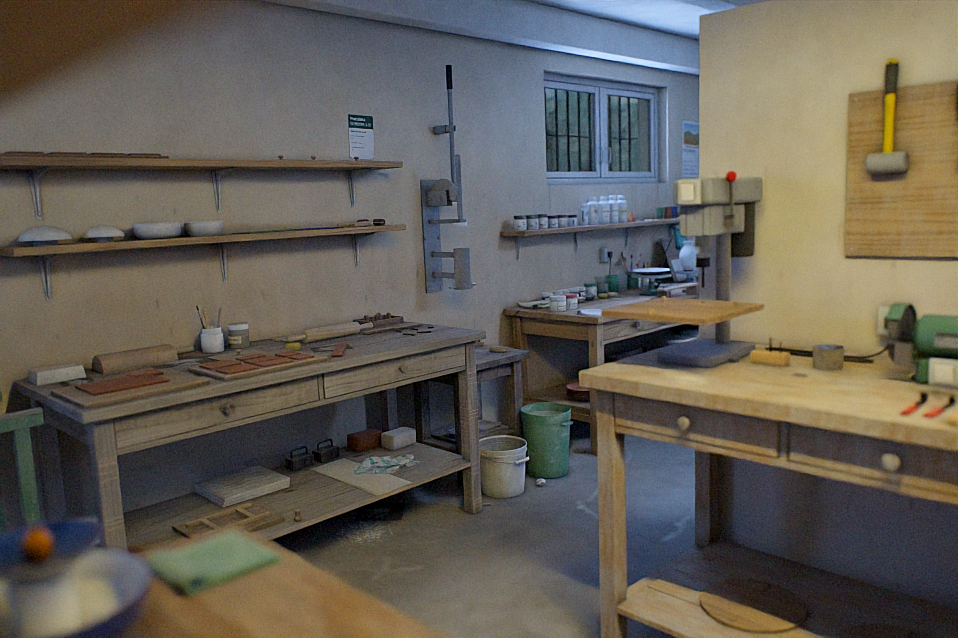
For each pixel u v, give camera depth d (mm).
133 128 3032
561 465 3948
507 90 4490
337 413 3812
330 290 3731
